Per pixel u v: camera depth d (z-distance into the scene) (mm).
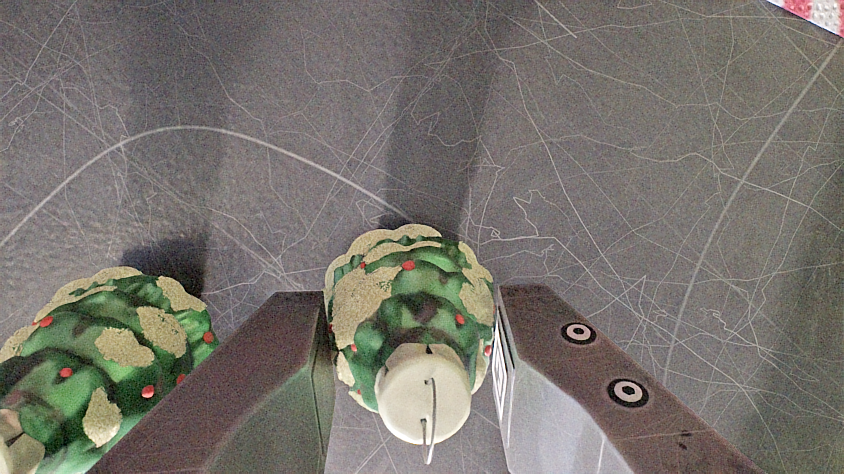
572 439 78
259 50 120
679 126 130
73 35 117
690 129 130
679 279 134
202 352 109
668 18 127
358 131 124
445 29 123
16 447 68
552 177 128
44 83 117
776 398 141
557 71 126
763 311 137
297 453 86
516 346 86
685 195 132
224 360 84
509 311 94
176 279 124
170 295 108
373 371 79
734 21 128
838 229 136
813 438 143
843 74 131
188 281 124
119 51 118
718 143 131
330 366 104
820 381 141
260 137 122
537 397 83
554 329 89
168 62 119
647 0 126
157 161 121
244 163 122
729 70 129
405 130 124
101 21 117
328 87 122
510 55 125
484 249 129
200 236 124
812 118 132
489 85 125
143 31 118
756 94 130
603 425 71
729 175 132
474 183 127
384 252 102
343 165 124
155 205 122
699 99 129
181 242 123
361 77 122
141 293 105
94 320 91
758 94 130
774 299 137
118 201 121
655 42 127
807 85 131
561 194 129
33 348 86
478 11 123
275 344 87
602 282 132
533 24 124
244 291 126
